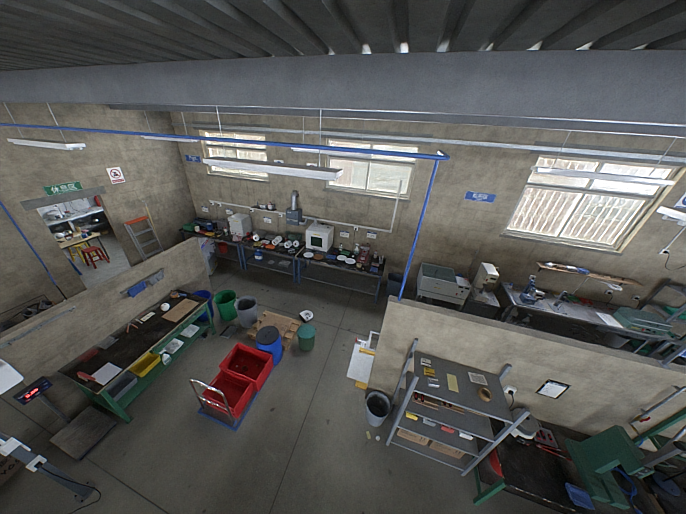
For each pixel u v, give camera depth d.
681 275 3.530
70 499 2.169
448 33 1.027
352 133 4.086
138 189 4.870
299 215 5.158
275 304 4.730
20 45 1.370
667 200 3.186
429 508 2.252
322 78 1.385
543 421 2.296
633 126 2.152
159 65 1.681
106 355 2.704
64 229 6.207
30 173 3.370
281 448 2.629
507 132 3.426
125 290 3.053
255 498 2.259
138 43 1.277
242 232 5.626
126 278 3.036
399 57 1.221
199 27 1.015
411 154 1.196
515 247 4.149
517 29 0.861
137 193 4.867
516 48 1.050
